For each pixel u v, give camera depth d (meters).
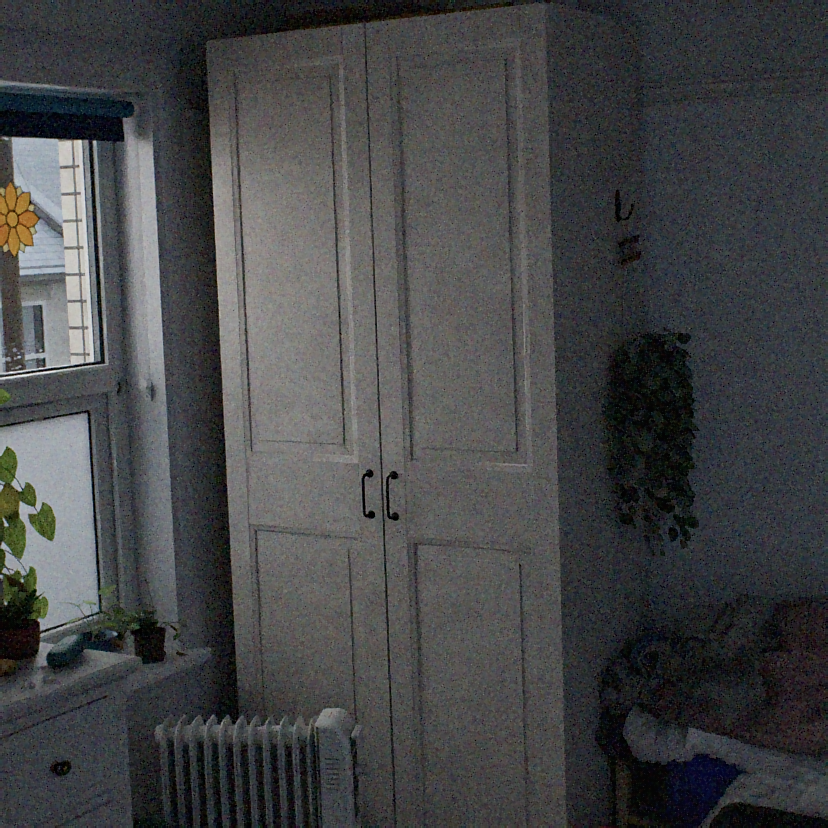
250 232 4.195
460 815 4.074
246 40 4.119
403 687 4.109
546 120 3.716
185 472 4.382
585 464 3.951
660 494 4.328
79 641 3.351
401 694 4.115
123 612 4.230
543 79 3.708
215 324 4.512
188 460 4.392
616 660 4.100
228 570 4.599
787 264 4.074
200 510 4.445
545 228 3.751
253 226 4.184
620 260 4.065
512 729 3.965
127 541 4.398
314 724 4.008
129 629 4.130
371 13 4.264
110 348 4.321
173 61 4.283
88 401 4.277
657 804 4.111
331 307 4.090
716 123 4.125
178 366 4.342
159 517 4.374
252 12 4.620
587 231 3.922
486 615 3.965
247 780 4.073
